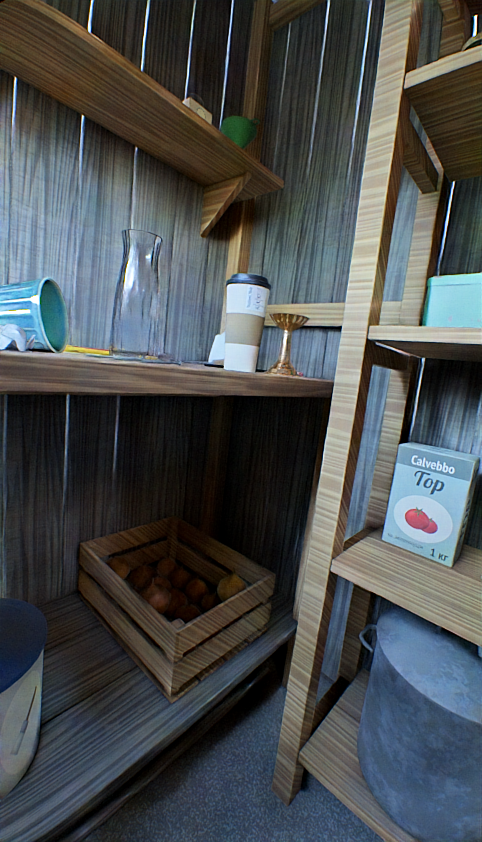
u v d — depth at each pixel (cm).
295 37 98.6
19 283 41.3
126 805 66.5
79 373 34.5
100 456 93.4
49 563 88.2
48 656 73.2
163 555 109.7
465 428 75.1
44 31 54.2
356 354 56.5
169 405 107.1
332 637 98.4
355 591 85.1
